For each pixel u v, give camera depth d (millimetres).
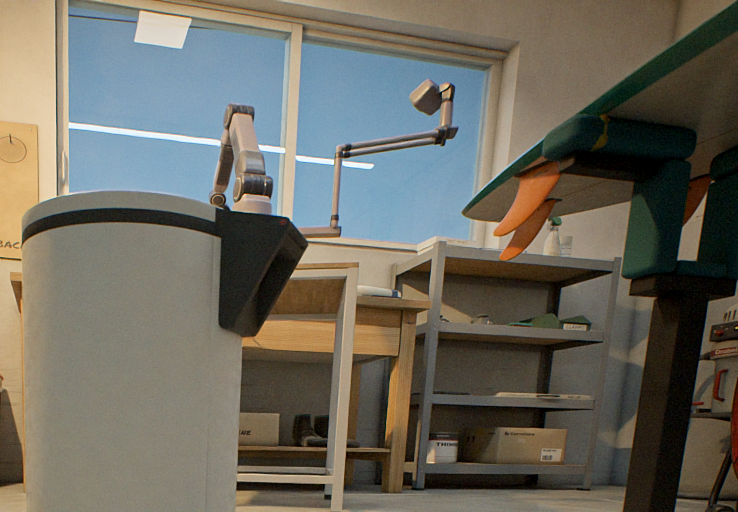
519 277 2960
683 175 904
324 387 2914
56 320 778
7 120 2464
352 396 2864
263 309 861
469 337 2909
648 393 1003
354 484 3003
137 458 784
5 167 2480
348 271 1534
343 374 1575
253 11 2645
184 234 754
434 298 2565
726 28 687
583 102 2929
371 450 2478
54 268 769
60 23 2513
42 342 799
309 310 2040
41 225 775
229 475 874
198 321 782
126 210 734
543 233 3002
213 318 797
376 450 2482
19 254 2544
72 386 781
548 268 2802
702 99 819
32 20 2422
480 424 3110
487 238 3043
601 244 3074
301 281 1674
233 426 870
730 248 949
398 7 2688
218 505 856
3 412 2648
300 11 2649
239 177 1774
